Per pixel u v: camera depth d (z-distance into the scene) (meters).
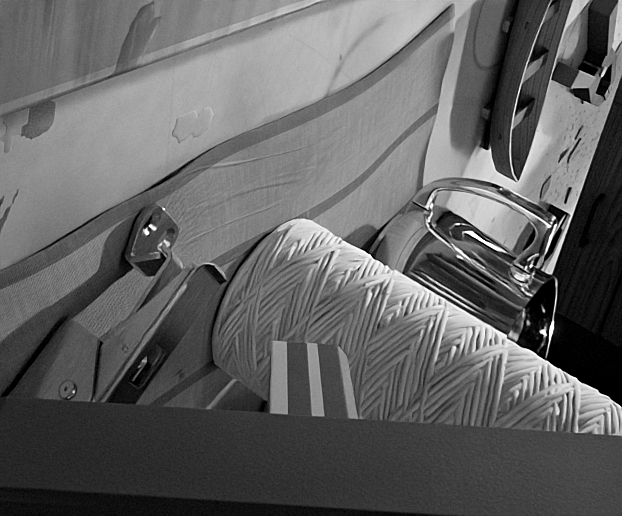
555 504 0.136
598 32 0.621
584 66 0.637
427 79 0.455
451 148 0.517
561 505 0.136
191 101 0.319
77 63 0.239
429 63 0.450
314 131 0.388
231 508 0.132
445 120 0.496
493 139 0.533
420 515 0.132
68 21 0.231
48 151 0.275
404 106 0.448
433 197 0.470
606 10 0.606
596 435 0.153
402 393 0.345
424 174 0.501
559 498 0.137
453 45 0.469
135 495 0.132
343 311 0.364
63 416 0.149
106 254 0.310
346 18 0.379
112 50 0.247
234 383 0.417
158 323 0.298
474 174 0.561
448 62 0.472
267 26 0.338
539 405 0.335
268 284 0.374
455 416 0.337
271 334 0.369
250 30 0.331
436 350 0.350
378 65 0.415
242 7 0.284
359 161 0.432
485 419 0.334
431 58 0.450
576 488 0.140
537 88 0.544
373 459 0.143
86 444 0.143
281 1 0.299
